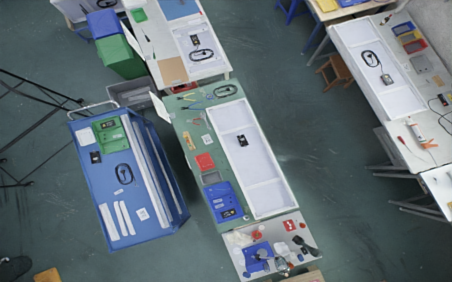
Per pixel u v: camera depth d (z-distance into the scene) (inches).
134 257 102.01
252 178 77.35
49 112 114.75
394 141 80.67
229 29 123.26
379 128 87.12
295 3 108.86
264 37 122.31
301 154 110.48
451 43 82.35
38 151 111.06
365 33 87.47
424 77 85.15
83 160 77.30
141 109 114.93
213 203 76.68
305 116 114.04
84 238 103.56
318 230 103.97
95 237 103.62
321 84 117.21
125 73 106.55
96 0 103.27
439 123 81.20
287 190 76.22
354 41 86.85
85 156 77.55
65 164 109.84
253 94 116.28
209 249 102.57
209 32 87.32
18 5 126.36
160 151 103.03
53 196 107.05
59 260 101.85
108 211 73.72
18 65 119.59
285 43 121.61
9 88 65.11
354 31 87.64
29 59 120.22
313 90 116.61
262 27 123.44
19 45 121.77
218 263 101.47
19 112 114.78
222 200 76.86
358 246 102.66
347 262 101.43
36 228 104.41
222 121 81.11
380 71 84.52
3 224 104.77
